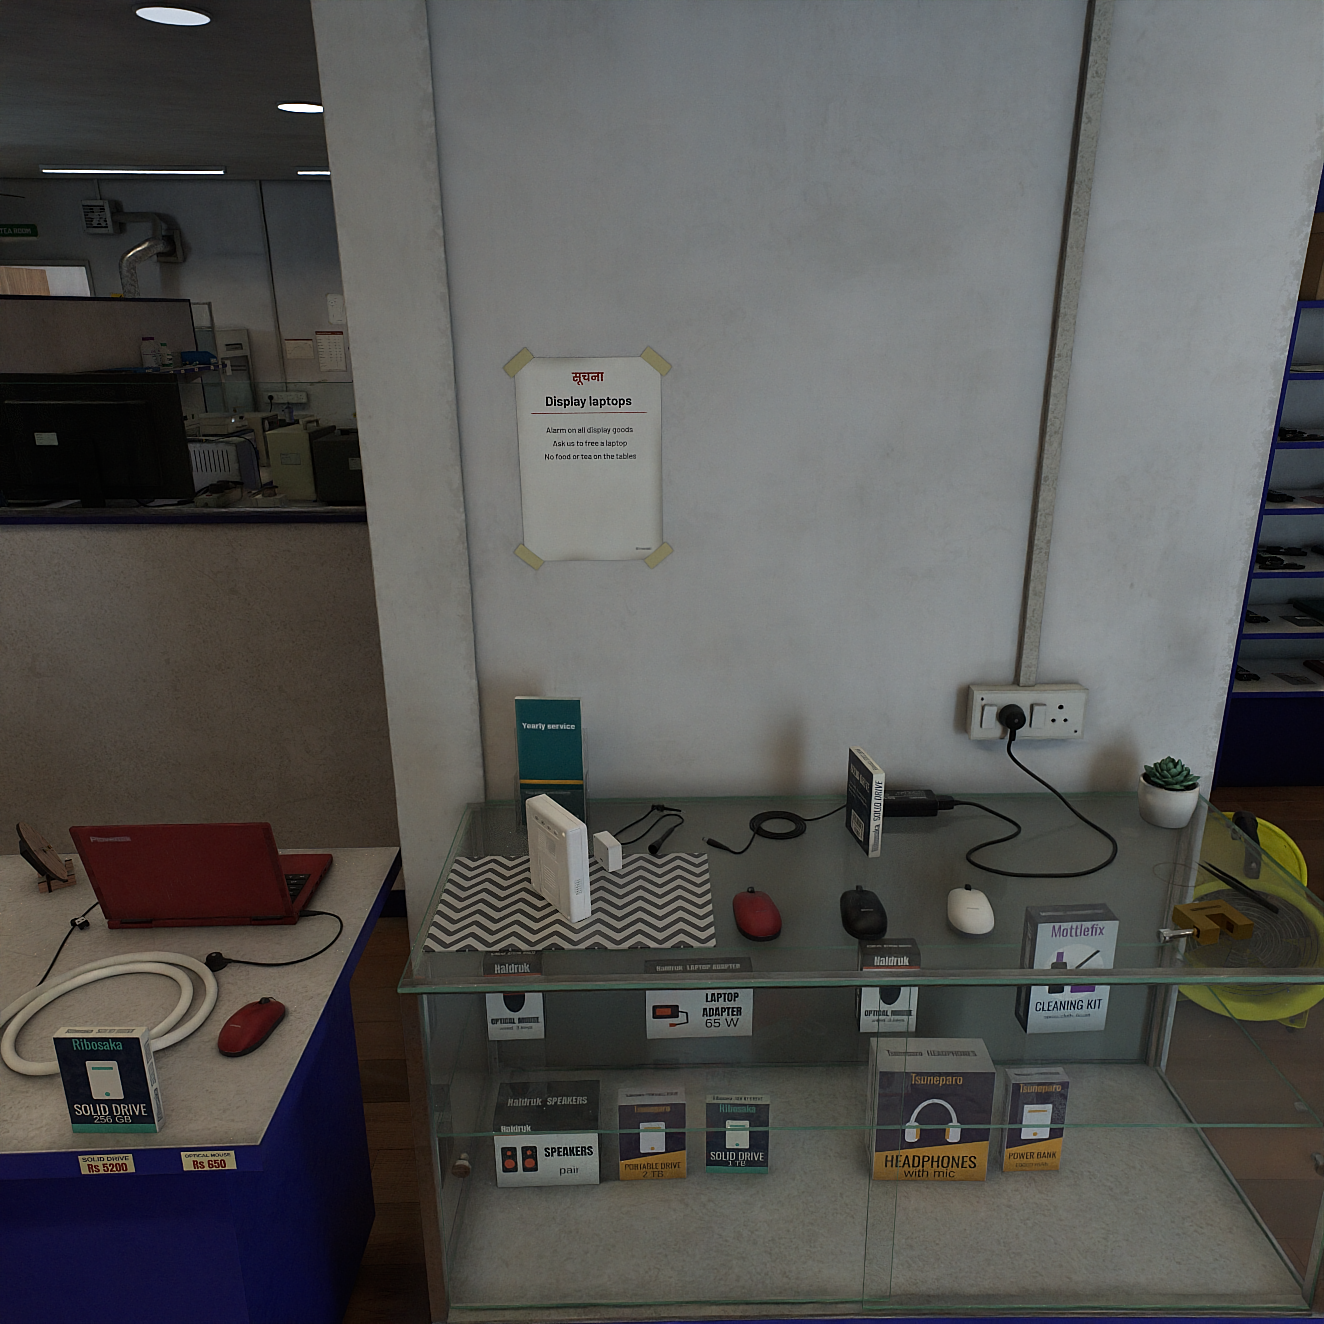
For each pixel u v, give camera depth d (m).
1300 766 3.880
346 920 1.658
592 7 1.367
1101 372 1.520
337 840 3.036
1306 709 3.809
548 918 1.380
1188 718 1.693
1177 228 1.461
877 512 1.580
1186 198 1.449
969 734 1.664
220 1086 1.311
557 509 1.571
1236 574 1.618
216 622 2.824
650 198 1.438
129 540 2.751
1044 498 1.564
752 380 1.516
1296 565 3.650
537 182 1.430
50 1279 1.391
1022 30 1.382
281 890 1.606
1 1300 1.400
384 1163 2.227
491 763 1.702
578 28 1.374
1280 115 1.419
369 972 2.860
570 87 1.395
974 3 1.372
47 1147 1.224
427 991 1.250
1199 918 1.336
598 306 1.482
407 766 1.689
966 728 1.687
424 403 1.509
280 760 2.954
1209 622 1.642
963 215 1.451
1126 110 1.414
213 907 1.623
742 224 1.450
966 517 1.584
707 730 1.689
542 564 1.599
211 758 2.950
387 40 1.365
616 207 1.441
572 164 1.424
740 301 1.482
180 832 1.540
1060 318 1.483
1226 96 1.411
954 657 1.655
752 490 1.567
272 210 7.805
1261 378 1.526
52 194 7.759
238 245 7.878
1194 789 1.587
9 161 6.862
